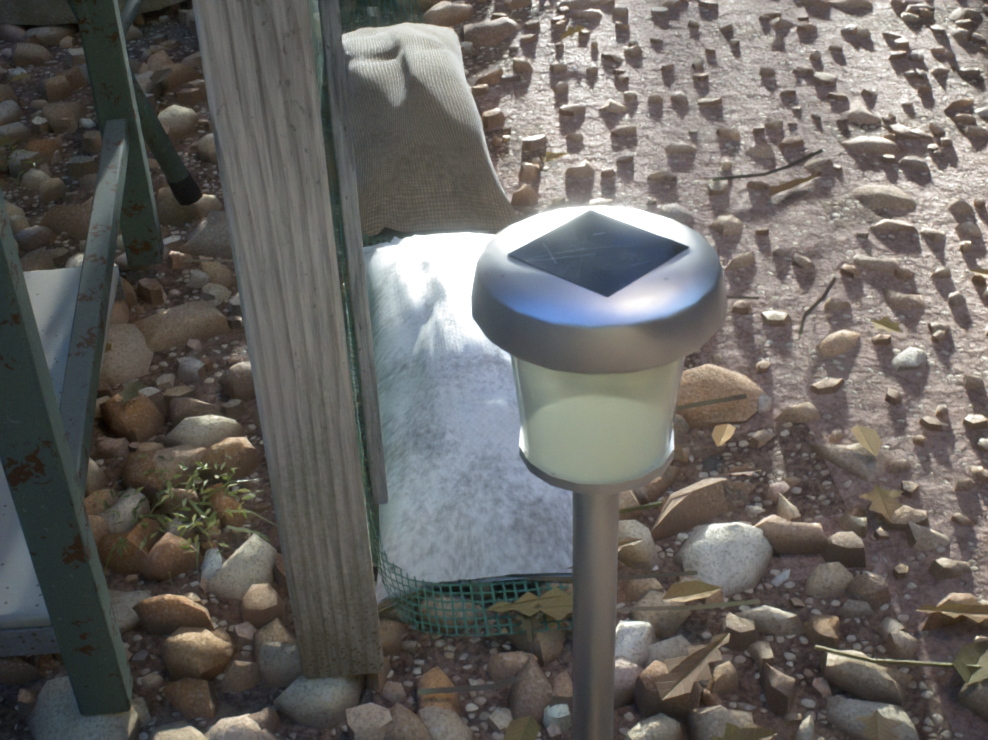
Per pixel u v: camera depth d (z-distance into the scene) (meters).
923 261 1.252
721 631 0.931
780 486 1.029
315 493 0.798
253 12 0.635
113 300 1.185
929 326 1.171
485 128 1.500
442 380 1.002
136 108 1.213
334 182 1.348
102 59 1.165
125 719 0.873
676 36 1.649
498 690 0.902
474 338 1.031
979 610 0.907
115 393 1.166
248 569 0.981
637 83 1.553
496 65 1.619
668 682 0.863
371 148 1.325
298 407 0.762
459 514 0.944
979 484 1.016
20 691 0.901
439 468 0.959
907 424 1.073
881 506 0.989
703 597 0.918
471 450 0.965
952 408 1.087
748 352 1.158
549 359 0.584
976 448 1.048
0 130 1.516
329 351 0.744
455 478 0.954
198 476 1.078
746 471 1.020
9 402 0.728
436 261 1.126
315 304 0.726
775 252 1.265
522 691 0.882
